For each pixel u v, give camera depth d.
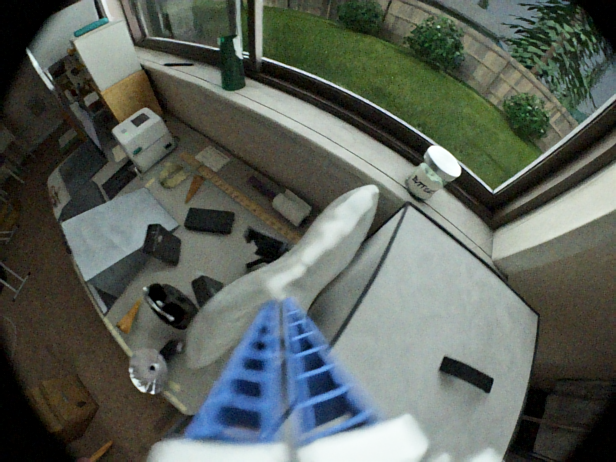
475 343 0.204
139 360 0.290
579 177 0.163
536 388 0.667
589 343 0.219
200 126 0.639
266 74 0.436
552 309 0.277
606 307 0.153
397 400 0.162
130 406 0.604
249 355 0.053
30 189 0.874
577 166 0.161
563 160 0.190
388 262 0.235
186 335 0.375
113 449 0.400
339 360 0.176
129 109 0.510
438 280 0.237
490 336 0.212
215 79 0.416
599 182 0.127
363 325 0.197
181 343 0.354
